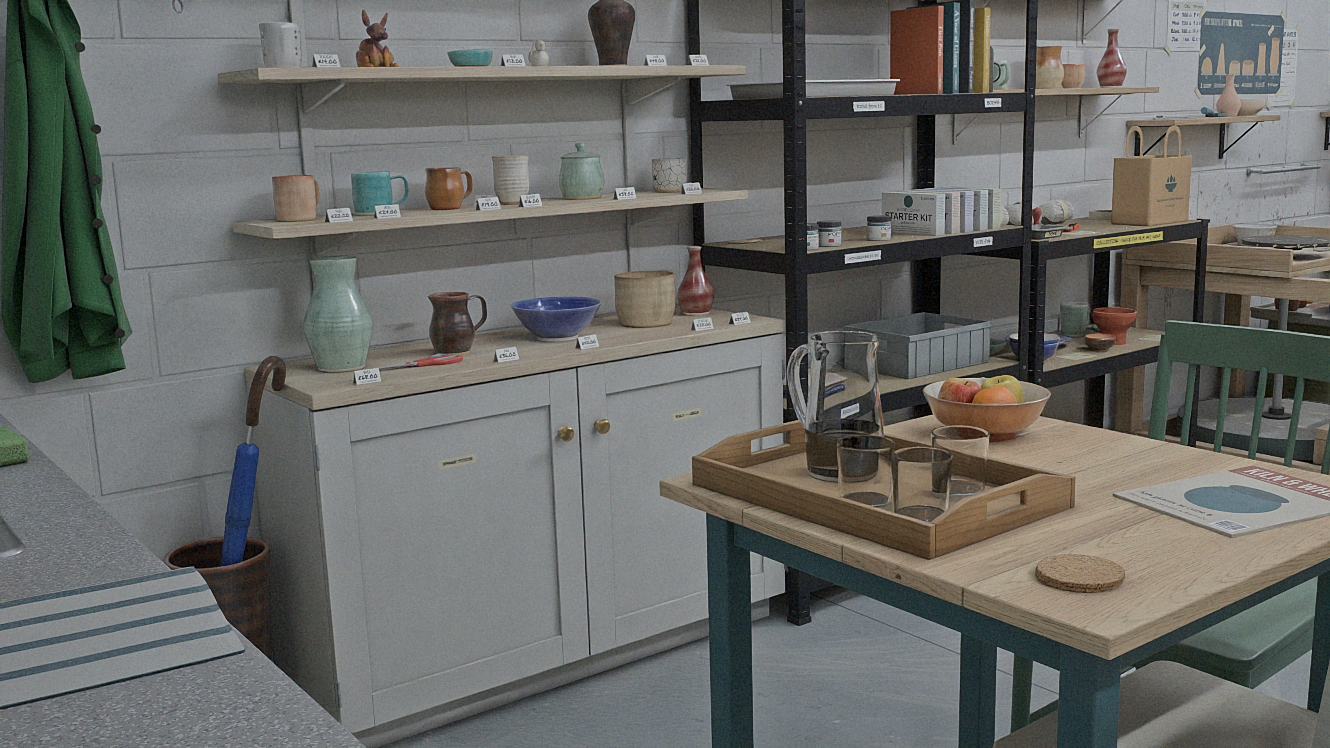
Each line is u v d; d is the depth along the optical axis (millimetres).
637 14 3175
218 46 2582
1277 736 1690
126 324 2443
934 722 2716
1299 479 1844
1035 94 3798
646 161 3257
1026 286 3600
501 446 2692
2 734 825
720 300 3477
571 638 2867
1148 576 1500
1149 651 1502
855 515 1666
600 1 2953
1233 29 4778
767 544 1872
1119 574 1477
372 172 2725
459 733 2733
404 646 2622
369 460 2514
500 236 3039
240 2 2594
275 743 803
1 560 1163
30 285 2303
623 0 2961
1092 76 4308
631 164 3213
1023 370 3648
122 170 2505
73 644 961
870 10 3649
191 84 2561
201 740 810
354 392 2457
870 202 3766
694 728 2724
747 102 3113
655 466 2949
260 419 2671
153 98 2521
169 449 2641
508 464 2709
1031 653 1502
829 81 3117
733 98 3263
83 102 2308
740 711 2000
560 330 2873
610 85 3160
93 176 2304
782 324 3101
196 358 2648
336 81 2530
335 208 2781
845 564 1742
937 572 1535
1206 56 4696
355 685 2559
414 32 2829
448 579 2662
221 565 2543
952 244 3388
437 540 2632
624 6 2940
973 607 1479
